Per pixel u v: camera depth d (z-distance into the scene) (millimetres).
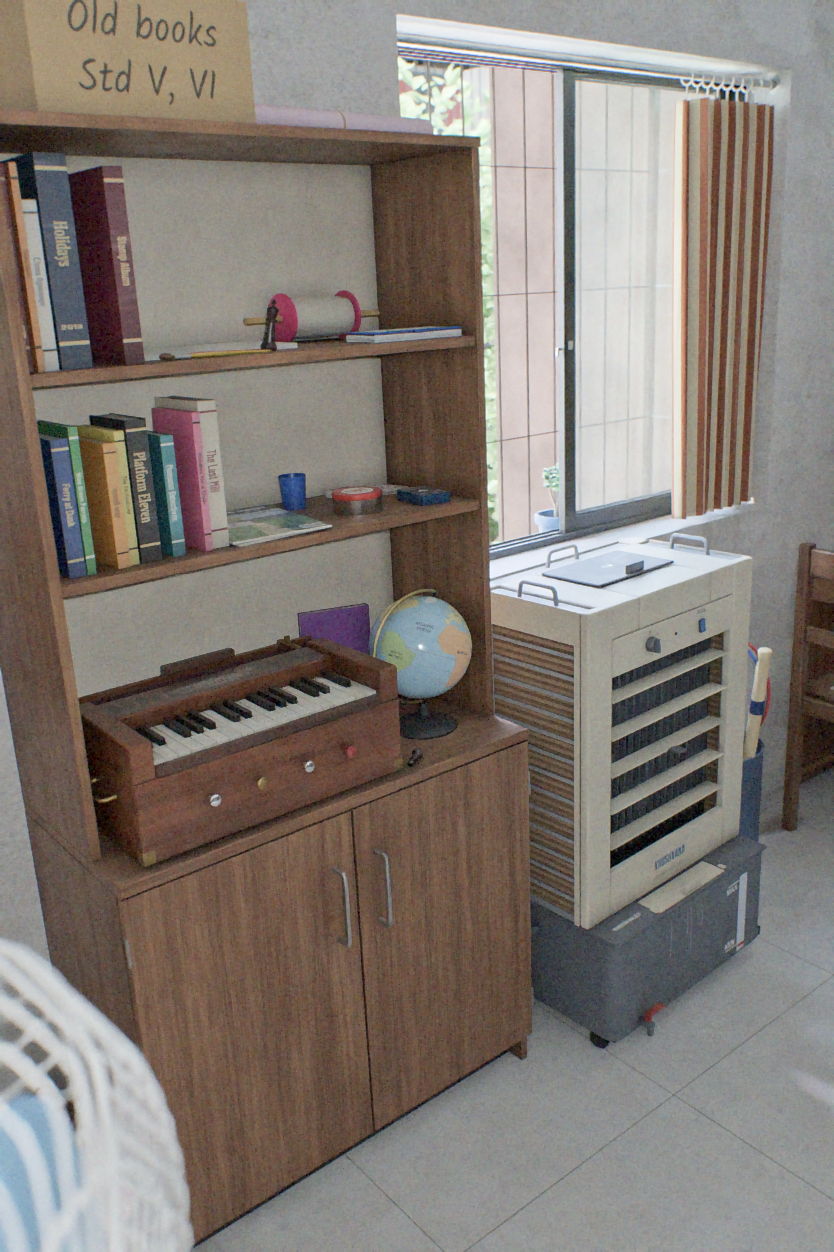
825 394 3251
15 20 1431
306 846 1833
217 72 1594
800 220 2996
